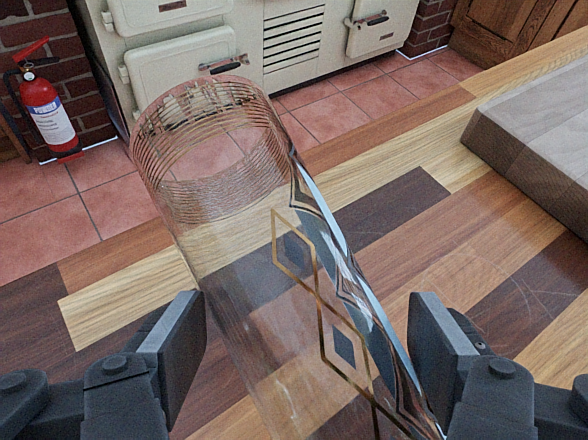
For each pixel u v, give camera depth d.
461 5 2.067
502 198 0.369
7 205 1.397
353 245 0.323
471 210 0.357
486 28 2.015
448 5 2.065
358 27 1.714
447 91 0.466
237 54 1.514
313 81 1.971
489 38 2.019
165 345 0.095
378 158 0.387
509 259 0.328
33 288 0.279
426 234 0.336
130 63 1.265
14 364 0.248
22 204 1.405
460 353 0.092
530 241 0.341
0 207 1.390
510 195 0.372
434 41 2.220
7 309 0.268
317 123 1.805
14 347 0.254
